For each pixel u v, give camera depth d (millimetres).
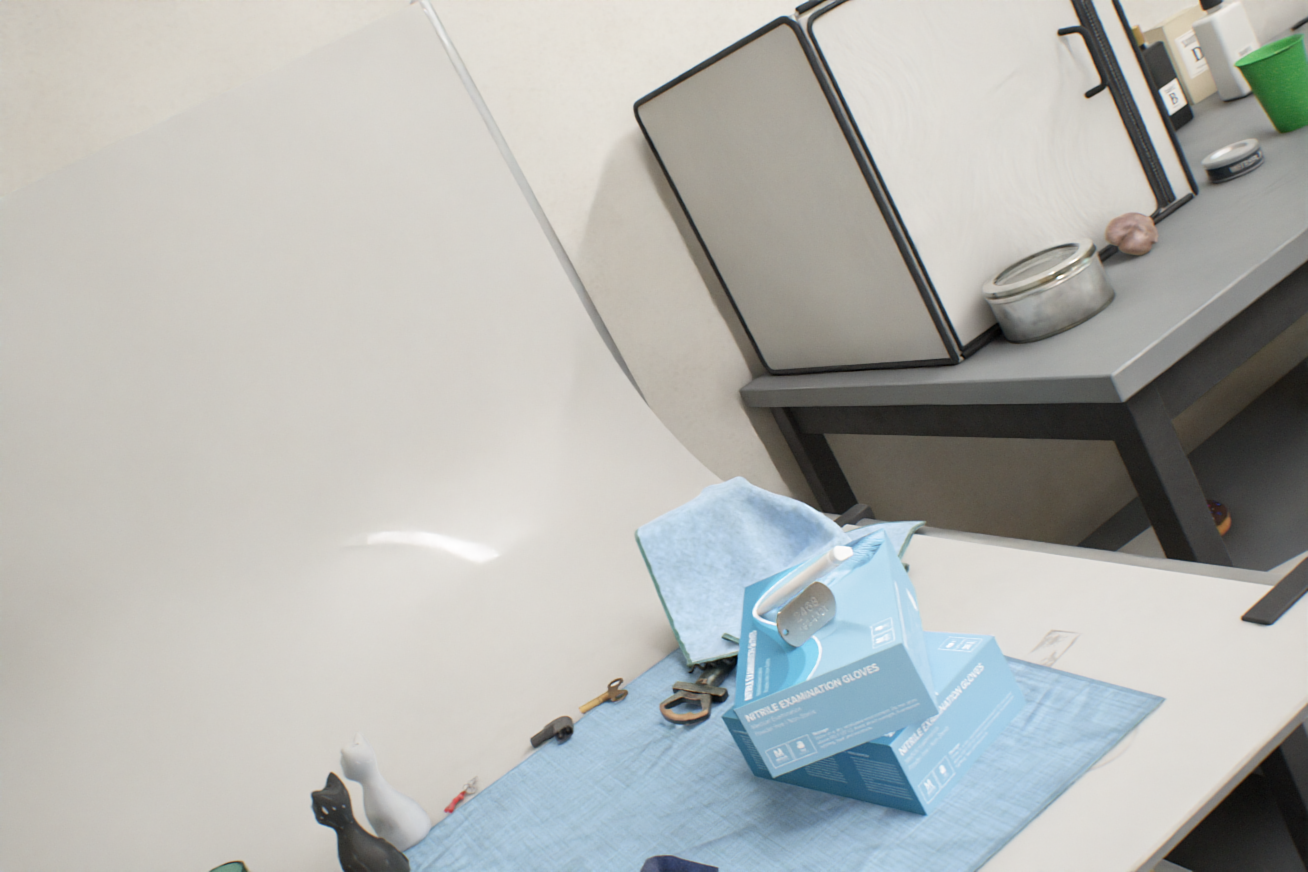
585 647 1350
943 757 800
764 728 800
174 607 1403
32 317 1348
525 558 1486
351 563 1466
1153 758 733
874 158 1334
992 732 827
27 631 1346
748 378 1805
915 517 1921
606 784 1042
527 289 1572
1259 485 1884
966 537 1151
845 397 1538
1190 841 1630
